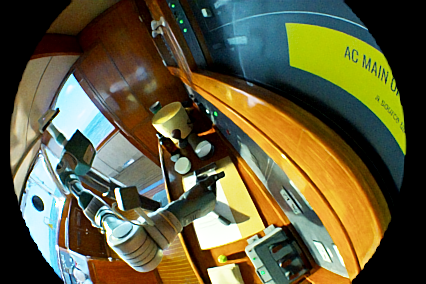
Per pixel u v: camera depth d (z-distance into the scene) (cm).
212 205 21.2
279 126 7.3
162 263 81.9
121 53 48.5
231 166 44.2
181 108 57.9
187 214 17.3
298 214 16.5
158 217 14.8
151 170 186.1
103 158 177.8
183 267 76.3
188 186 44.6
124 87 67.0
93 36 24.4
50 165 46.7
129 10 25.3
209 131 61.4
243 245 25.2
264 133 10.4
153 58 63.3
